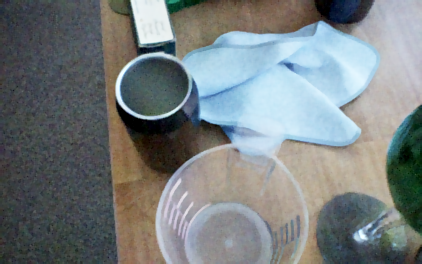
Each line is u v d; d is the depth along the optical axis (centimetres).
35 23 153.6
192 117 31.6
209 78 41.8
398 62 44.5
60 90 141.2
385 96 42.8
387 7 47.7
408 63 44.4
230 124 40.0
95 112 137.3
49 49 148.4
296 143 40.9
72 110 137.8
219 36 46.5
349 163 39.9
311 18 47.2
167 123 30.2
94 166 129.3
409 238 36.8
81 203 124.5
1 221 122.8
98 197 125.2
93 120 136.0
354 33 46.2
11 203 125.1
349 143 40.0
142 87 36.1
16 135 134.5
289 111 41.5
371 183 39.0
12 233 121.3
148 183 39.6
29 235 120.9
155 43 36.0
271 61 41.5
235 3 48.4
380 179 39.1
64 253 118.5
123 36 46.9
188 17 47.8
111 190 126.0
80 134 134.1
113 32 47.2
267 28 46.8
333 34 46.0
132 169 40.2
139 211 38.5
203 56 44.2
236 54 42.9
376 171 39.5
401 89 43.1
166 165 37.0
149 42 35.9
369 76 43.6
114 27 47.5
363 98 42.8
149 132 30.6
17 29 152.7
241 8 48.1
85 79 142.7
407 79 43.6
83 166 129.4
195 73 43.2
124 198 39.1
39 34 151.4
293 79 42.2
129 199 39.0
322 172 39.6
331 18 45.6
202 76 42.2
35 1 158.0
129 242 37.3
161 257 36.7
